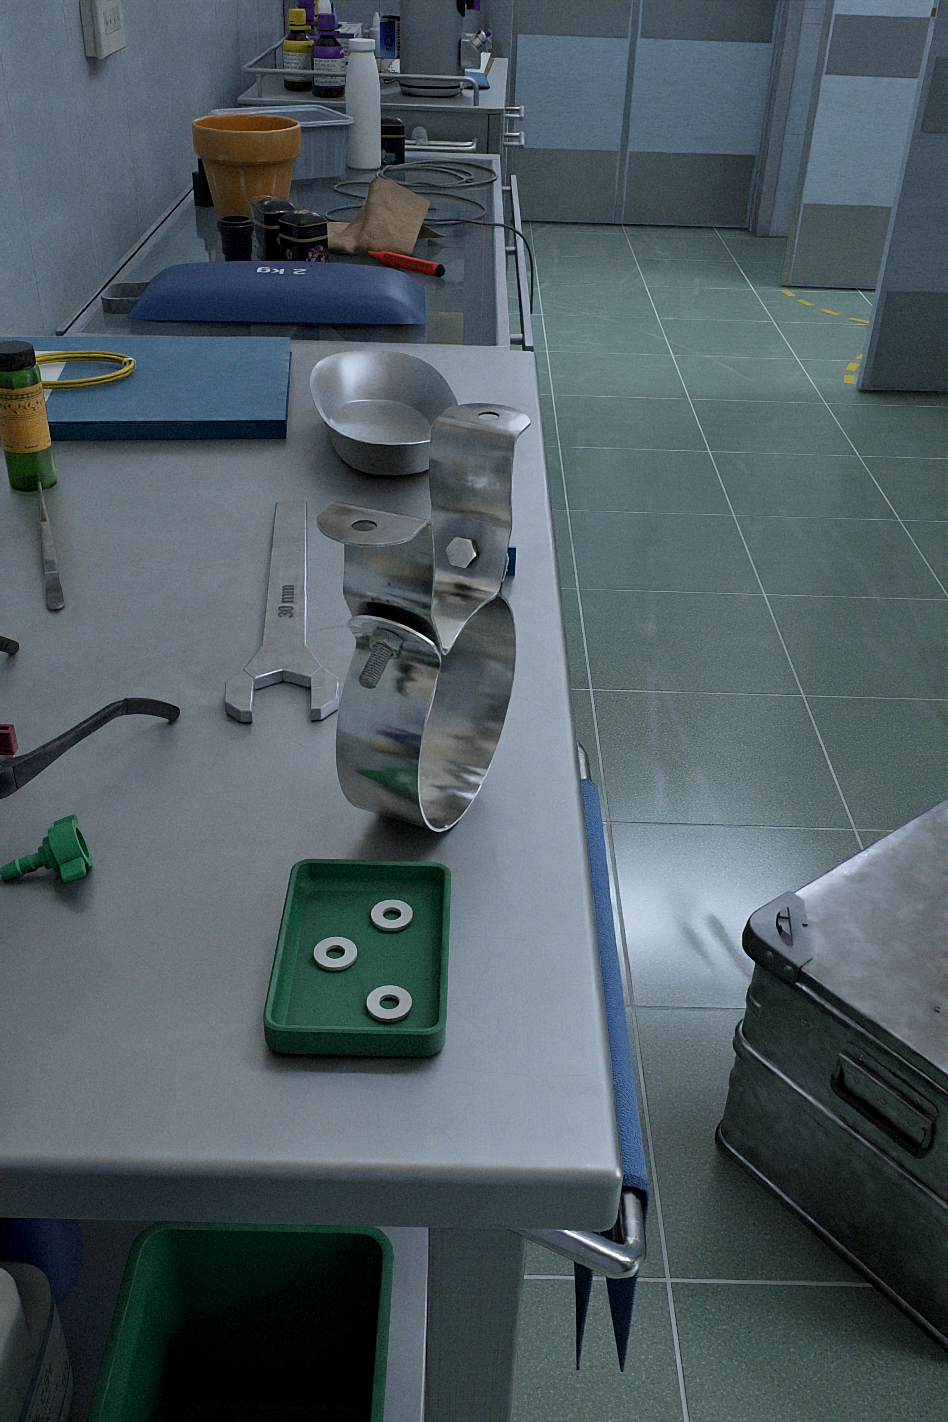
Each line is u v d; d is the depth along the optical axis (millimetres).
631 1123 580
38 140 1451
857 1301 1382
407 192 1629
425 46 2440
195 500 908
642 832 2044
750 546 2925
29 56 1415
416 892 565
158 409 1010
